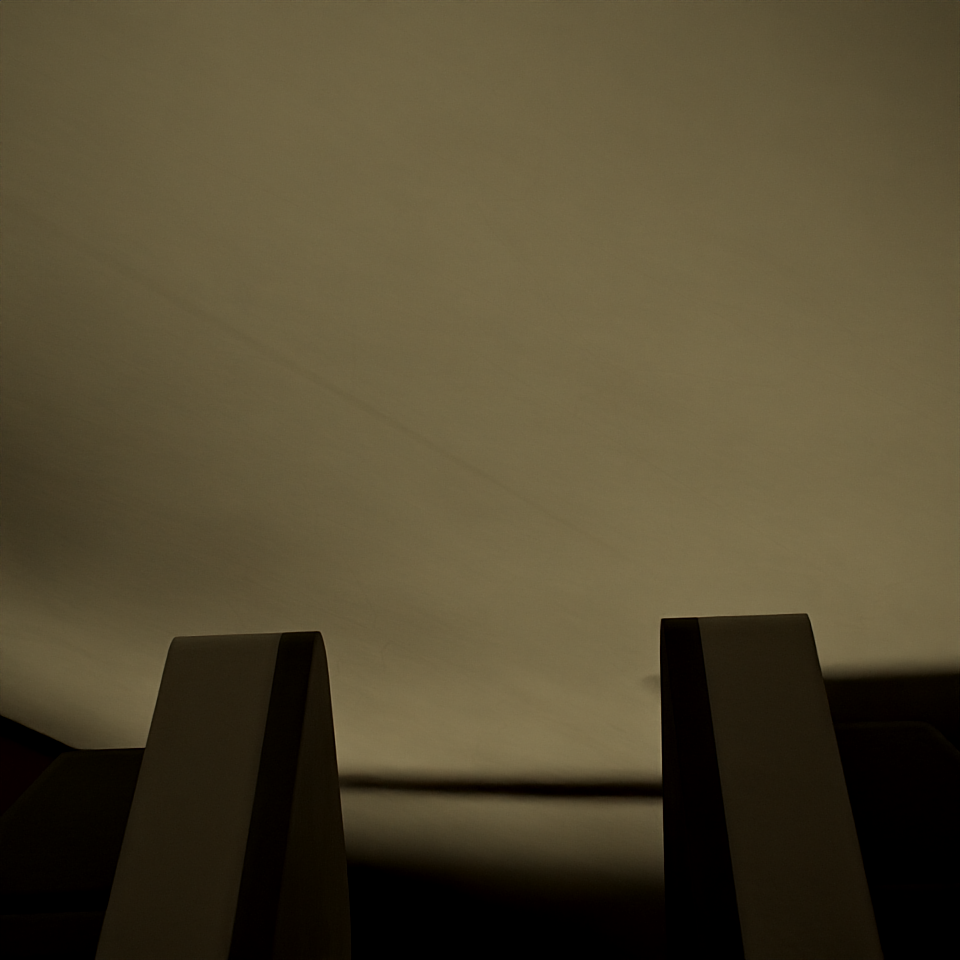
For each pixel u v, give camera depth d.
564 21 0.141
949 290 0.157
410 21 0.146
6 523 0.283
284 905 0.093
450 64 0.150
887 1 0.129
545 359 0.188
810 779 0.096
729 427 0.189
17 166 0.185
